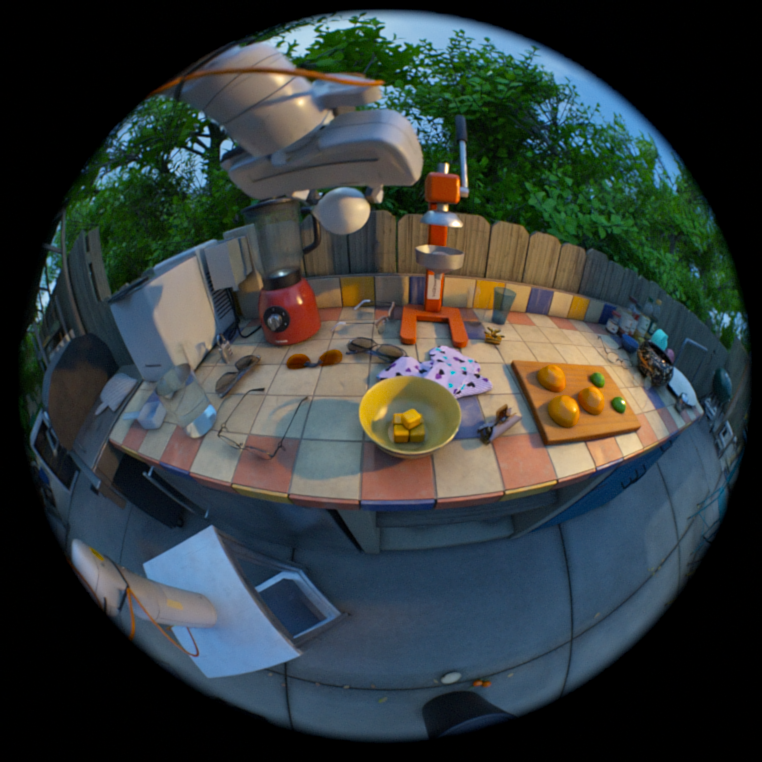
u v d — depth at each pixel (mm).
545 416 384
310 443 380
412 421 354
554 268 660
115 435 332
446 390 381
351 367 529
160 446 341
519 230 593
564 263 640
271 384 491
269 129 84
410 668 425
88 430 316
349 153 136
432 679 352
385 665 446
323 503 311
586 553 712
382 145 115
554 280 692
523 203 2148
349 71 1232
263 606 267
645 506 744
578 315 736
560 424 362
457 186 369
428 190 387
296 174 165
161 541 728
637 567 433
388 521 638
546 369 444
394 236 643
